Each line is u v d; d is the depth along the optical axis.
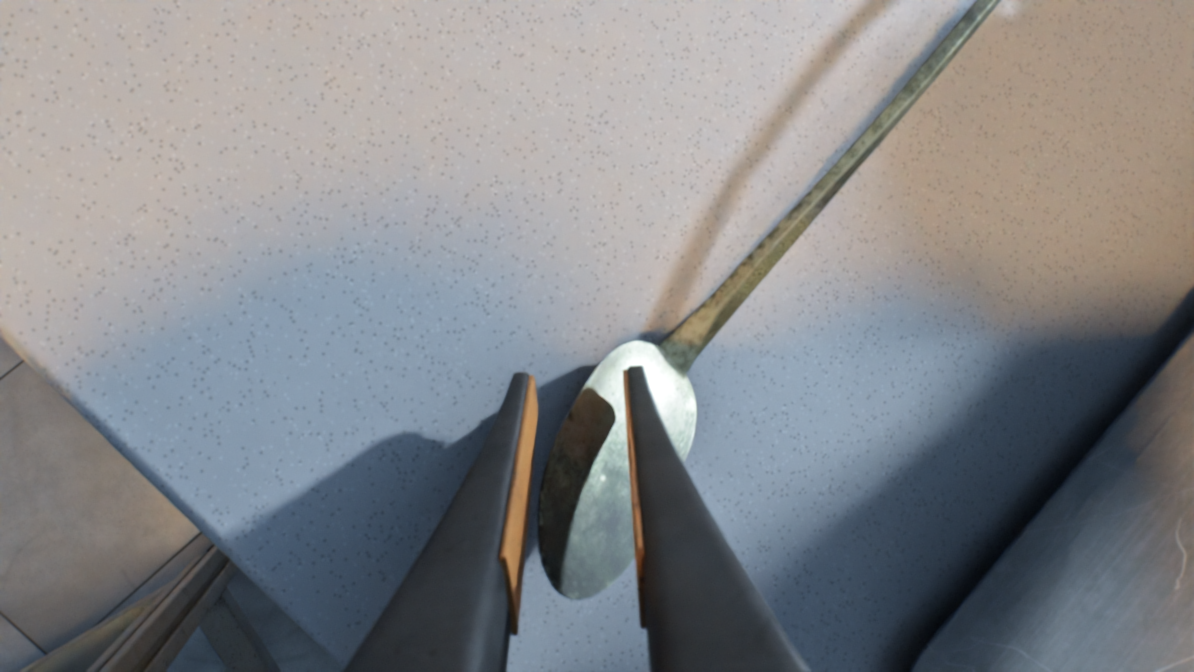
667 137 0.198
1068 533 0.195
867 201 0.213
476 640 0.104
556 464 0.163
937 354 0.217
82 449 0.973
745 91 0.204
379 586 0.179
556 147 0.191
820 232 0.209
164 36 0.170
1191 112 0.243
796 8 0.209
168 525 0.995
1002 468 0.222
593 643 0.191
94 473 0.975
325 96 0.178
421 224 0.183
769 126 0.206
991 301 0.222
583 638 0.190
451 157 0.185
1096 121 0.233
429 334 0.183
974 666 0.183
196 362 0.170
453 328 0.184
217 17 0.172
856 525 0.210
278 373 0.174
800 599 0.205
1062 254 0.229
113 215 0.166
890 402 0.213
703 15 0.202
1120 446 0.206
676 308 0.198
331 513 0.176
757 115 0.205
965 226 0.221
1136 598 0.168
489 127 0.187
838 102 0.211
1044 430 0.226
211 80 0.172
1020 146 0.226
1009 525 0.222
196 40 0.171
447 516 0.128
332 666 1.042
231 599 0.907
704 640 0.100
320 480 0.176
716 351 0.201
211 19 0.172
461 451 0.184
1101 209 0.233
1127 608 0.167
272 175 0.175
